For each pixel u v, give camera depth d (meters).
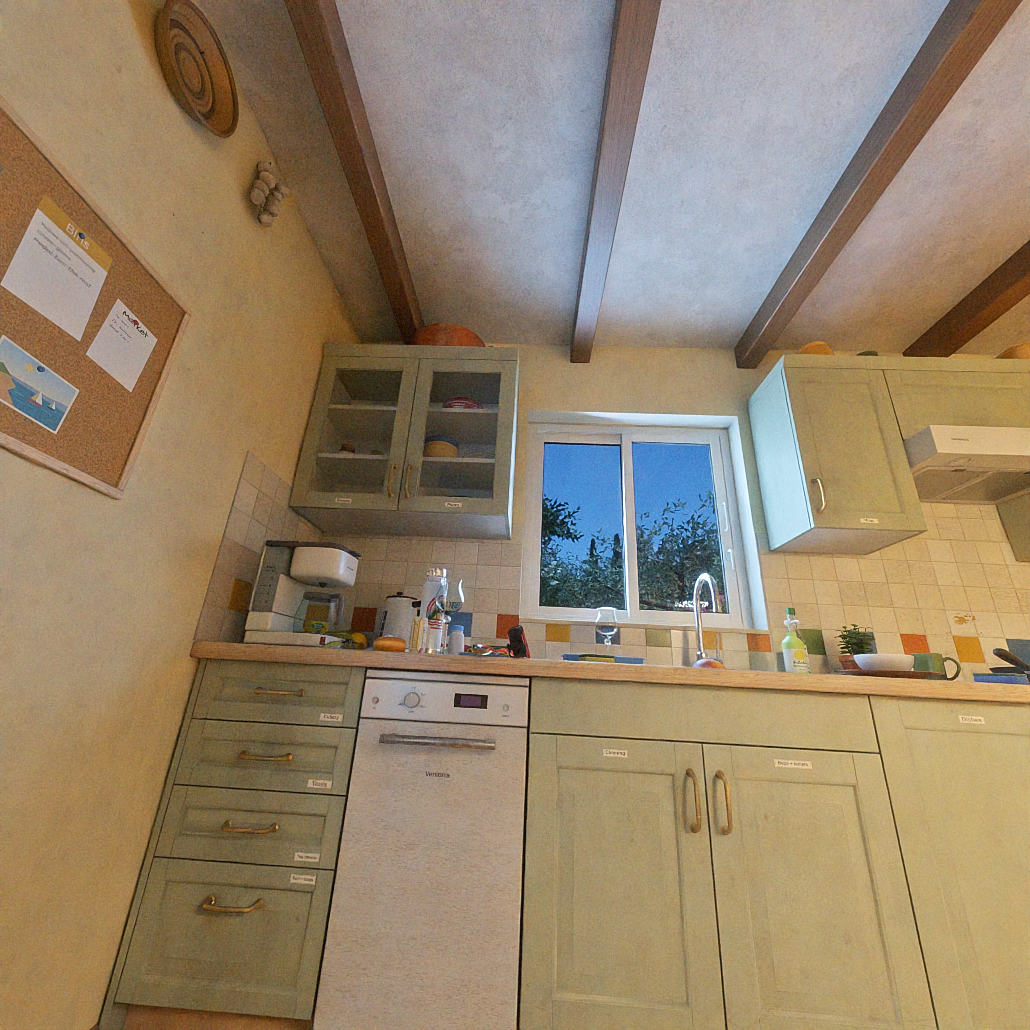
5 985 0.851
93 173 0.958
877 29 1.216
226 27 1.281
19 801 0.863
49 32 0.863
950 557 1.933
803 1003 1.019
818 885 1.089
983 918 1.059
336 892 1.098
